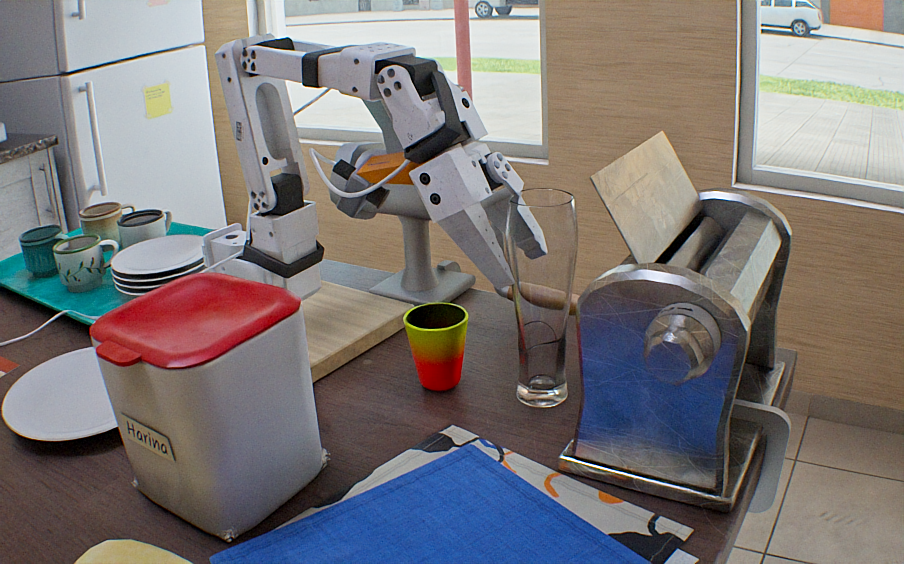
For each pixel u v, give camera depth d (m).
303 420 0.465
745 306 0.418
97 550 0.398
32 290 0.821
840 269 1.869
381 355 0.653
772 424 0.497
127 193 2.160
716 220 0.552
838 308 1.906
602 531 0.428
